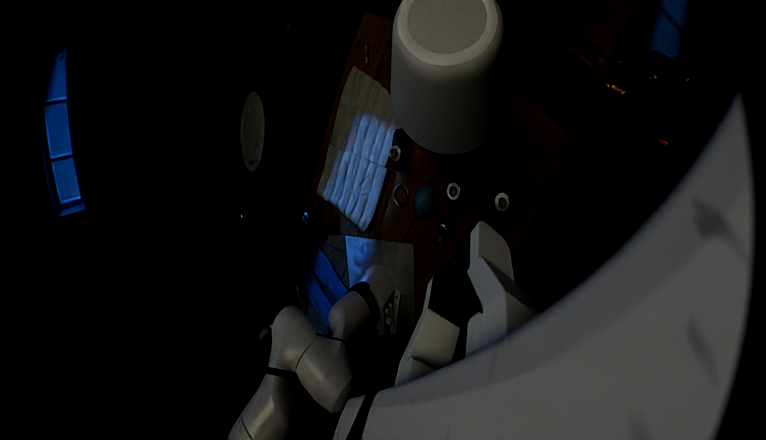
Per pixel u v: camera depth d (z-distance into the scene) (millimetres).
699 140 270
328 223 801
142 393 994
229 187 1779
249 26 1217
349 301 540
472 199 530
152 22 570
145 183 888
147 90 684
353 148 675
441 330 81
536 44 451
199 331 1940
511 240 495
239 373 1750
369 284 622
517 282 1202
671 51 423
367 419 62
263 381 344
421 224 612
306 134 1307
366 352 824
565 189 979
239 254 1946
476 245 65
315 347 395
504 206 412
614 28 233
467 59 169
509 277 62
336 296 843
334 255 812
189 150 1158
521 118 435
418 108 232
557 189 1004
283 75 1754
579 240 970
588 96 767
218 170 1584
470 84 184
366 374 847
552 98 815
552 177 421
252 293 2511
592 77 344
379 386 80
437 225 589
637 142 660
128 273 952
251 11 1161
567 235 1007
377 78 600
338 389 358
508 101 242
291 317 423
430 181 578
